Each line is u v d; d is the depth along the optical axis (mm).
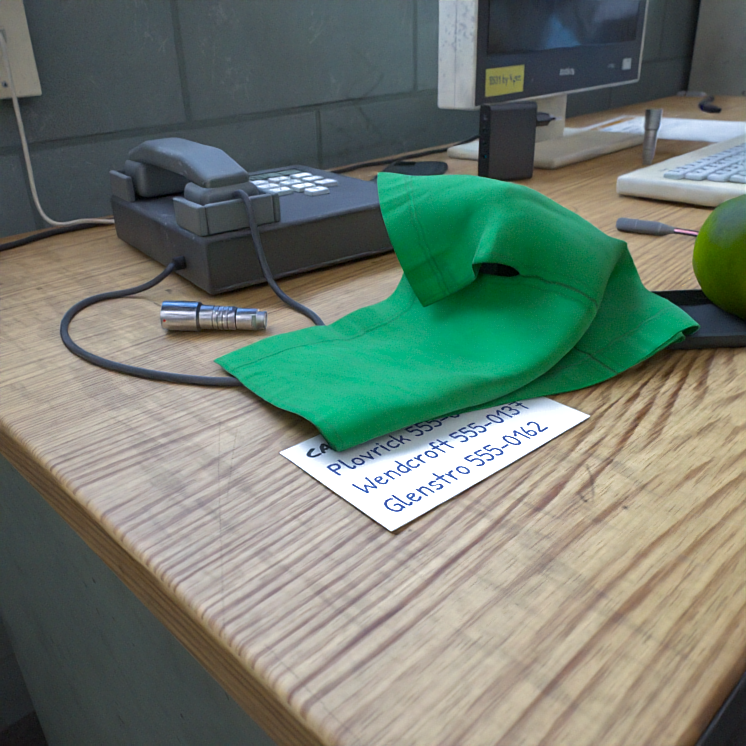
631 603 231
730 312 429
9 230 757
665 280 504
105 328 464
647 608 229
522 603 233
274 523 275
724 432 322
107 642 435
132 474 310
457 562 252
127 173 604
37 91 705
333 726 195
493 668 210
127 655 408
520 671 209
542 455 311
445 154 1006
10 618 728
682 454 307
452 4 801
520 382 350
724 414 336
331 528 271
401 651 217
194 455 322
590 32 948
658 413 339
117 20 771
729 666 207
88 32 754
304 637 223
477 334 395
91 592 421
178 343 438
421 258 415
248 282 514
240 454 321
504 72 849
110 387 387
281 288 522
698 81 1681
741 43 1590
